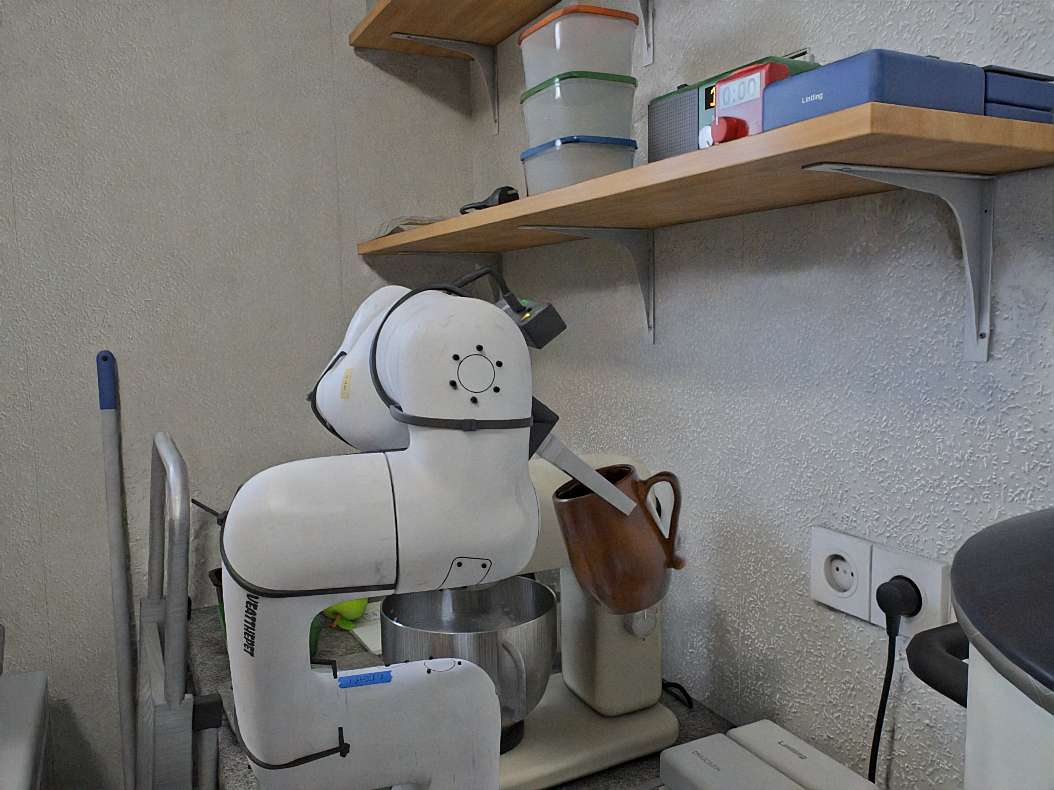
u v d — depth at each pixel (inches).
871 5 32.44
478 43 61.17
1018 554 11.63
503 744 37.45
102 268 56.32
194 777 61.85
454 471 17.69
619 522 28.96
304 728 20.80
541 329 26.30
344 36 62.04
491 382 17.73
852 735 35.67
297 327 62.35
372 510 17.34
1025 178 27.52
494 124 62.73
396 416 18.68
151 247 57.53
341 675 23.14
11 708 48.38
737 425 40.94
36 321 54.89
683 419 44.76
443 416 17.62
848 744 35.91
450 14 55.13
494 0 52.77
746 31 38.63
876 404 33.45
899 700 33.38
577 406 54.80
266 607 17.34
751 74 28.03
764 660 40.30
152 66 56.61
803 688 38.09
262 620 17.53
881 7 32.04
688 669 45.81
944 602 30.88
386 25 57.03
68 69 54.47
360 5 62.36
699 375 43.31
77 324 55.95
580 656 41.42
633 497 29.30
